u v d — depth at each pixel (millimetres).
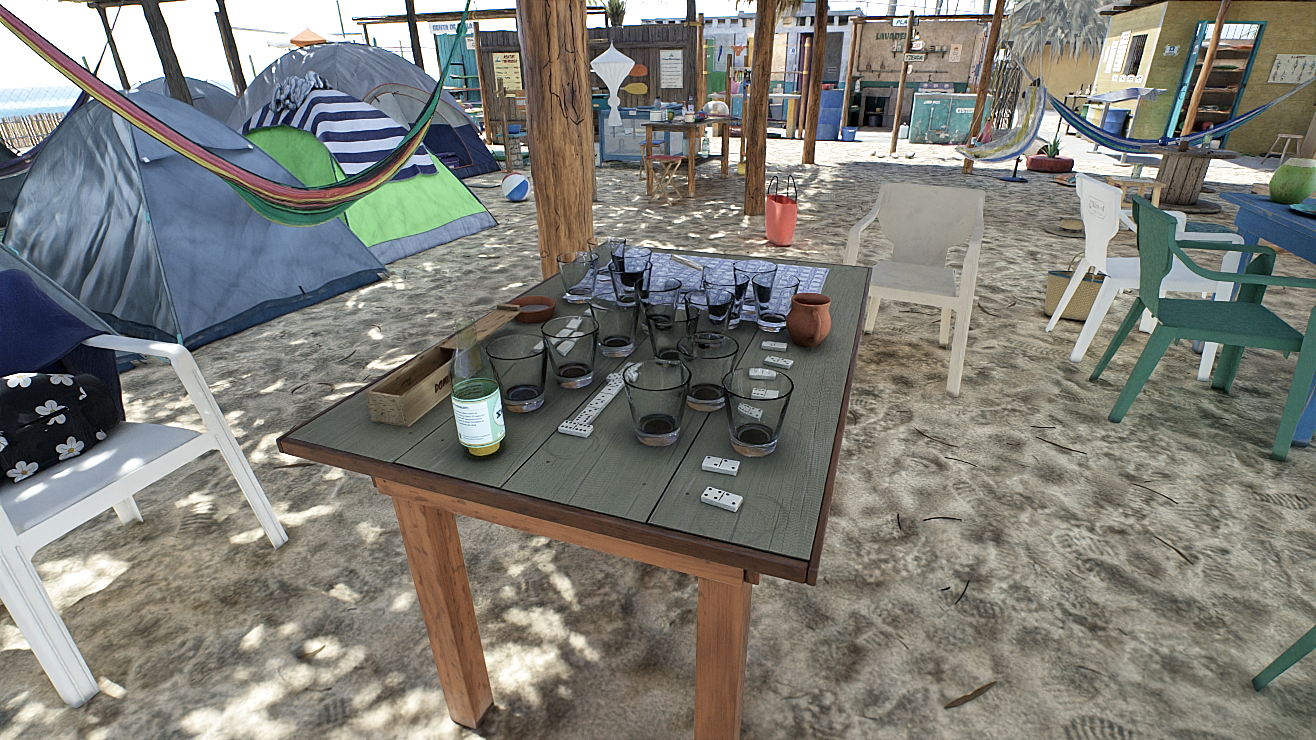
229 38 9797
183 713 1297
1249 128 10150
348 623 1528
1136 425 2349
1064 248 4698
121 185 3131
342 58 6697
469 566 1700
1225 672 1368
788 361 1116
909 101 14061
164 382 2719
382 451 875
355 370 2822
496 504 795
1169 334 2191
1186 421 2375
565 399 1011
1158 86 10347
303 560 1723
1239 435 2272
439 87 3959
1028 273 4108
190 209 3207
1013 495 1966
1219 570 1657
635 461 851
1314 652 1406
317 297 3658
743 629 897
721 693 951
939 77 14226
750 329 1278
